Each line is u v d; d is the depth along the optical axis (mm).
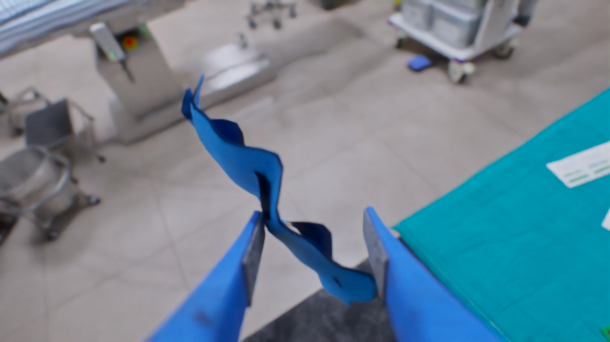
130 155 1904
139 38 1663
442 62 2082
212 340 73
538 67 1939
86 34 1433
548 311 399
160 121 1944
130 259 1471
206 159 1805
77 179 1837
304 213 1509
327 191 1569
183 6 1586
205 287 89
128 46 1647
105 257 1494
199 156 1826
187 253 1455
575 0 2356
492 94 1843
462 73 1853
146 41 1675
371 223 128
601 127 565
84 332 1289
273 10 2682
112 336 1266
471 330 69
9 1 1340
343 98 1981
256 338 425
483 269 442
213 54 2264
